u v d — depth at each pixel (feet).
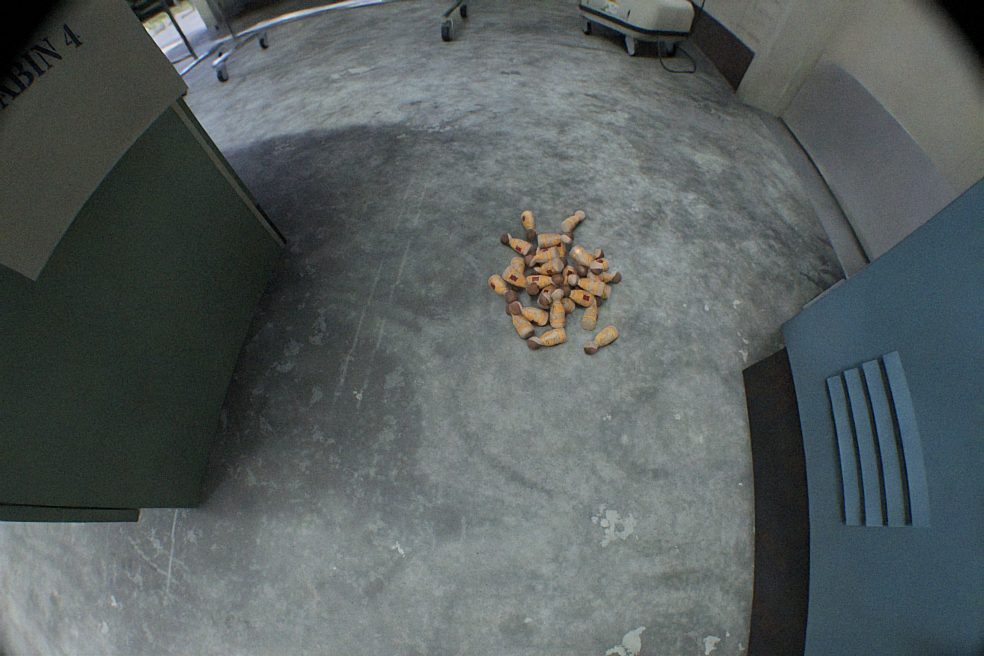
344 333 1.579
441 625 1.123
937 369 0.451
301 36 3.672
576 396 1.461
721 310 1.627
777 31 1.823
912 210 1.333
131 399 0.909
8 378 0.442
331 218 1.876
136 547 1.147
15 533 1.041
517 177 1.979
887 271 0.593
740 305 1.642
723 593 1.131
